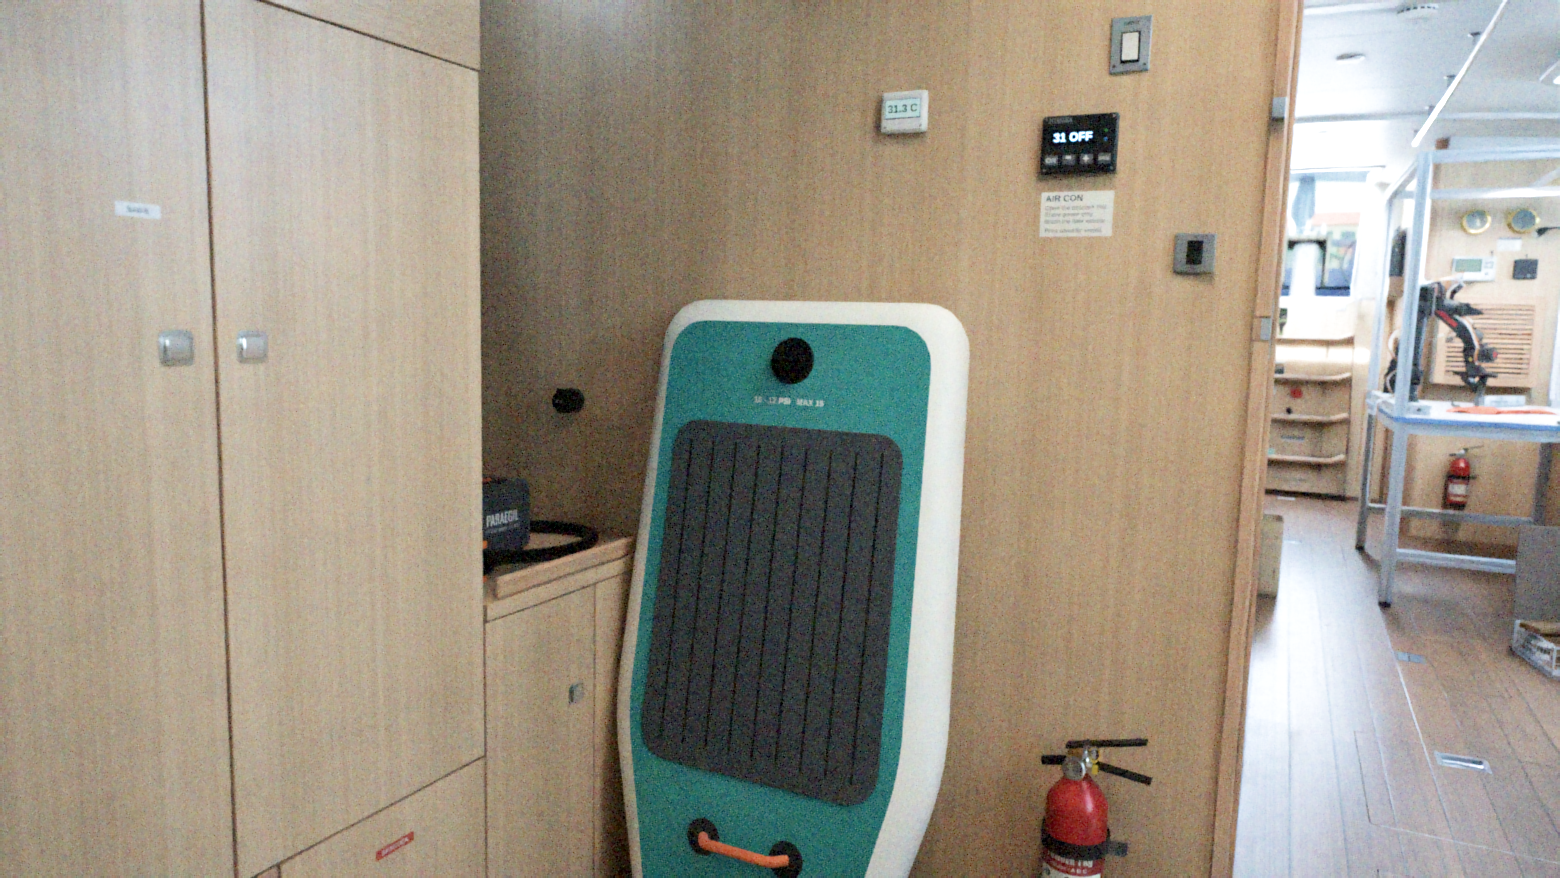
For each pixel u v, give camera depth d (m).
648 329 1.756
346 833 1.187
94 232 0.889
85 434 0.894
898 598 1.417
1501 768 2.392
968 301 1.499
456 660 1.328
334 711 1.158
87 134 0.878
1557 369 4.401
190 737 1.004
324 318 1.107
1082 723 1.481
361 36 1.123
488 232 1.896
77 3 0.863
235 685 1.044
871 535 1.437
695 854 1.526
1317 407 6.457
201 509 0.996
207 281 0.985
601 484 1.833
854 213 1.567
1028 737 1.520
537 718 1.487
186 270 0.965
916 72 1.502
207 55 0.968
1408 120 4.487
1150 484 1.408
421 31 1.196
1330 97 4.198
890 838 1.399
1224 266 1.340
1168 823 1.439
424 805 1.296
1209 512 1.377
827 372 1.491
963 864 1.585
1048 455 1.467
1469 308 4.094
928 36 1.489
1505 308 4.787
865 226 1.560
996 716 1.539
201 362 0.985
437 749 1.309
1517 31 3.225
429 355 1.247
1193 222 1.352
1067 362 1.443
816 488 1.480
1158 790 1.441
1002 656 1.526
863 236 1.563
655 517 1.603
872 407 1.456
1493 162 4.878
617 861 1.701
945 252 1.508
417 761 1.279
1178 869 1.439
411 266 1.211
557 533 1.825
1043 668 1.500
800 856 1.450
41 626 0.874
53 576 0.880
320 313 1.102
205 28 0.964
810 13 1.569
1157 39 1.351
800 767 1.458
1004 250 1.468
